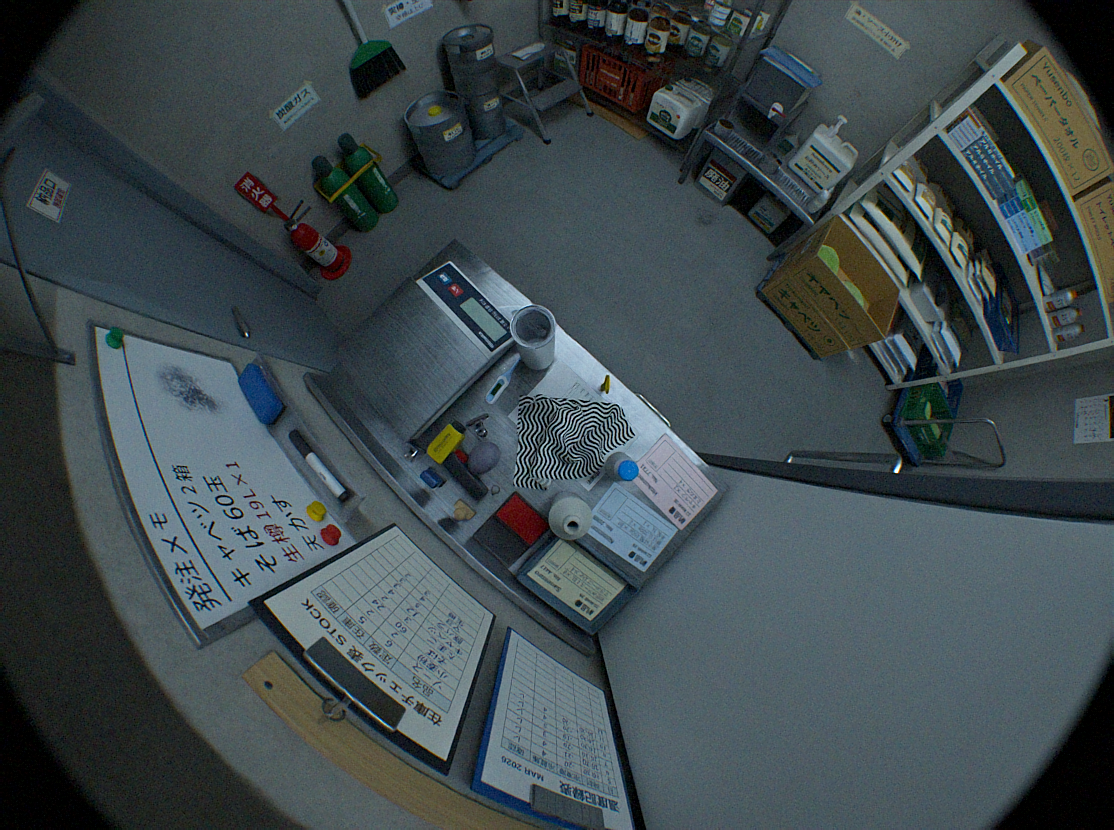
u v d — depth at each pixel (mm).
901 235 960
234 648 153
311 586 256
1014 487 128
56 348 93
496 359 727
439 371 661
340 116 1067
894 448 1563
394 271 1655
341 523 416
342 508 423
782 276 1380
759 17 700
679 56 1333
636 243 1674
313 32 613
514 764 216
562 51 1369
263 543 268
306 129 984
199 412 300
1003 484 145
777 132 1110
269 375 434
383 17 758
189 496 213
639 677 465
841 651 226
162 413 234
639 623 610
